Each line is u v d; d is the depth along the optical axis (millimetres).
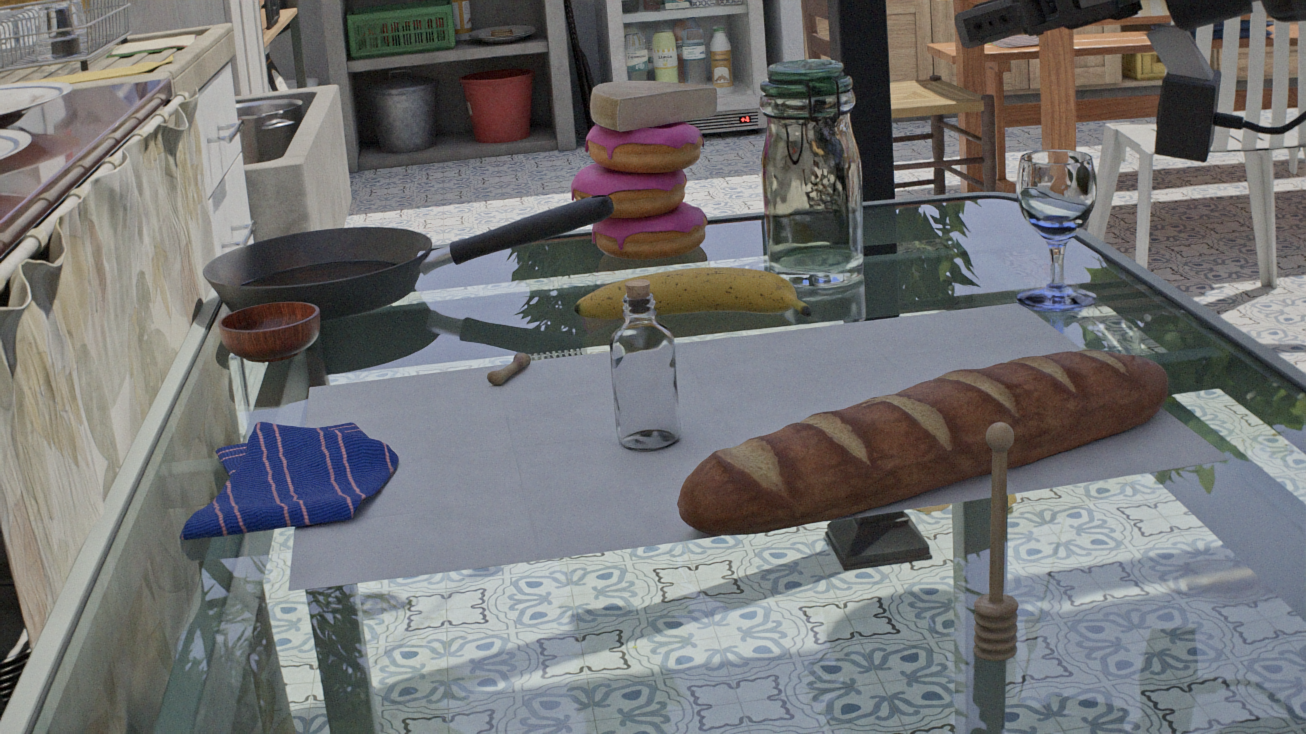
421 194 5694
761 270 1263
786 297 1236
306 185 3114
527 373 1171
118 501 987
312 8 6482
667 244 1436
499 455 1020
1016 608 716
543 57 6574
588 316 1263
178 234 1374
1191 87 897
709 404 1079
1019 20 923
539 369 1177
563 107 6201
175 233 1368
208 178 2610
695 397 1094
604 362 1181
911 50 6206
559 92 6183
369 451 1004
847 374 1114
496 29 6435
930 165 4161
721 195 5296
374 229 1488
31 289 905
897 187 4550
